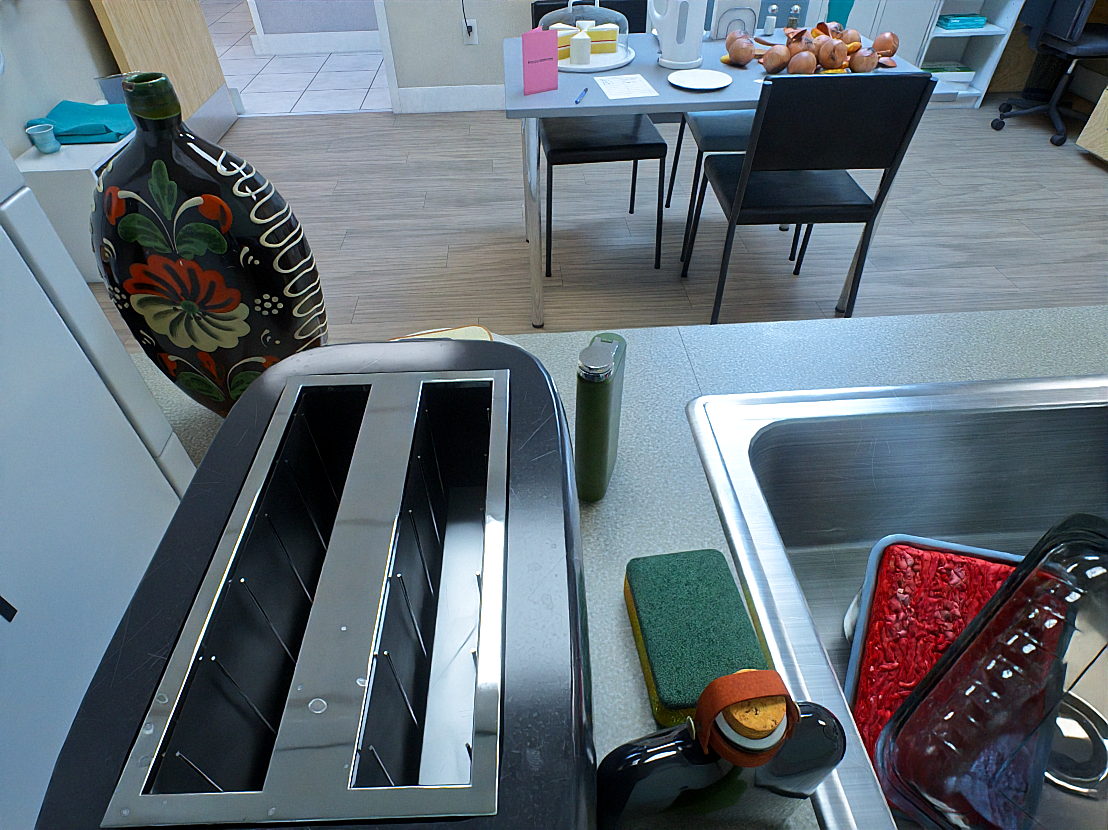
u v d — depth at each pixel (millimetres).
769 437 544
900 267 2449
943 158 3209
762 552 443
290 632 271
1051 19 3092
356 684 190
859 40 1909
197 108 3321
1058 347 608
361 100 4052
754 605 412
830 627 584
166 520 440
